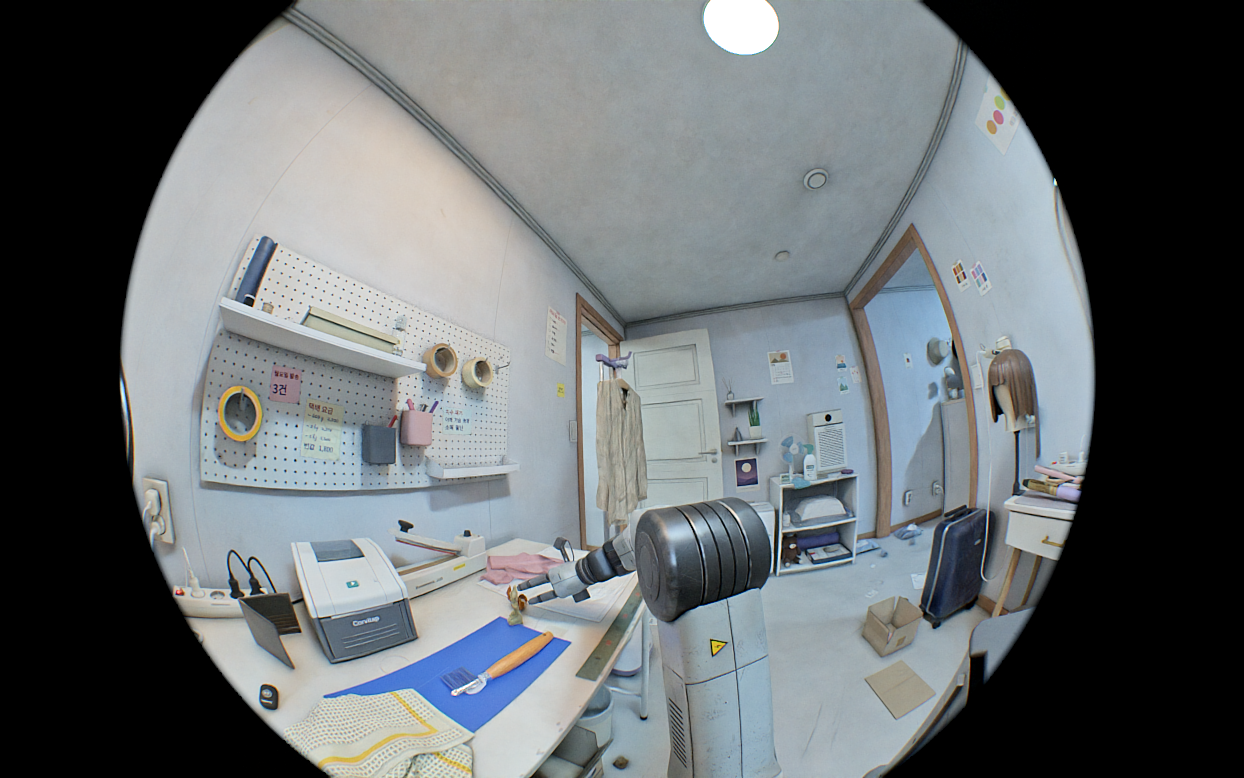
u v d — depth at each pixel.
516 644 0.338
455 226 0.866
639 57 0.532
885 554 1.104
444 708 0.148
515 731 0.141
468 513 0.795
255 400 0.239
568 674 0.273
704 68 0.547
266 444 0.270
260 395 0.271
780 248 1.536
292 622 0.133
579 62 0.550
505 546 0.855
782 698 0.437
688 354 2.292
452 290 0.858
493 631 0.367
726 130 0.802
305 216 0.348
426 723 0.107
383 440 0.506
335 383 0.454
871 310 1.846
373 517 0.492
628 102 0.720
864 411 1.749
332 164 0.377
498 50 0.456
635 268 1.849
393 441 0.532
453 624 0.363
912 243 0.928
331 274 0.439
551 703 0.205
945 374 1.299
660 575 0.165
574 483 1.489
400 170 0.605
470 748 0.093
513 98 0.661
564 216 1.338
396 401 0.614
